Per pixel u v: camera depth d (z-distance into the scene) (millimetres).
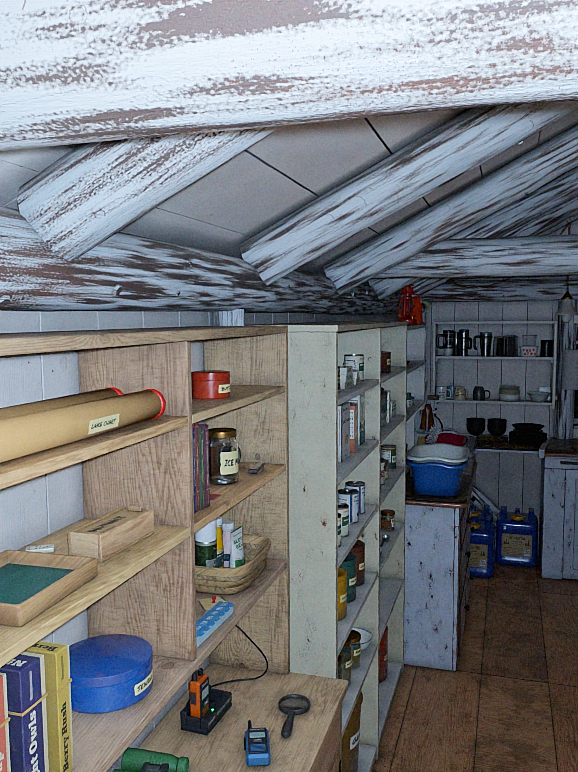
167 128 673
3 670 961
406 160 1885
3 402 1222
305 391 2086
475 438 5318
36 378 1306
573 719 3209
